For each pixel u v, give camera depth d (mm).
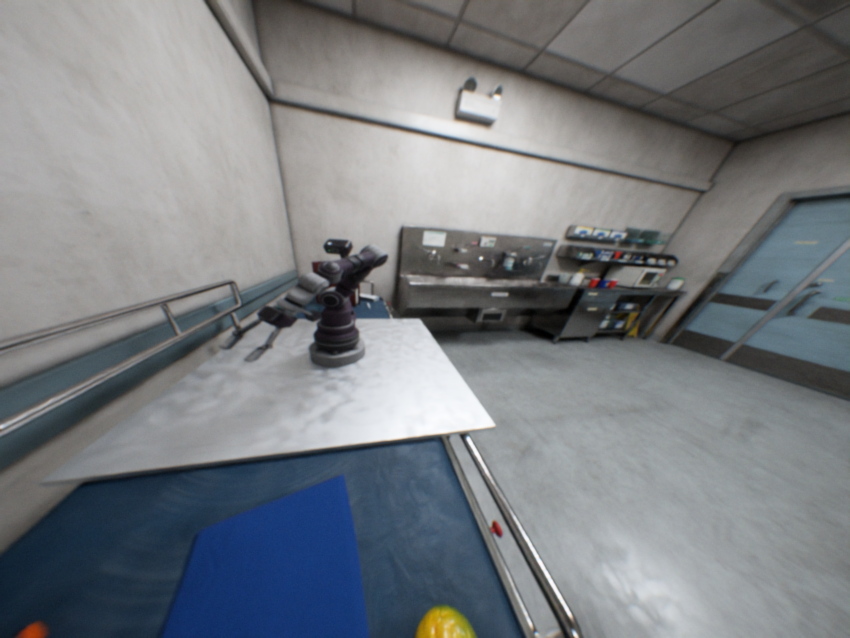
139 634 194
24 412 292
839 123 1732
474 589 235
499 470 984
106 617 201
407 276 2068
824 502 947
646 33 1232
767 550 768
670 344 2743
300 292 366
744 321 2230
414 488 328
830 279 1820
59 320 403
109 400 463
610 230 2331
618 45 1312
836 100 1600
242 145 1048
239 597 216
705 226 2409
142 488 303
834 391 1809
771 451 1199
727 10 1096
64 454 408
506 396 1503
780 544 788
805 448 1237
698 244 2460
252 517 278
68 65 420
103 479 308
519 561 696
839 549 786
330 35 1280
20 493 355
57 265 401
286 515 282
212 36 840
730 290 2312
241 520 274
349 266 421
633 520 829
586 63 1447
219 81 879
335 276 396
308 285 367
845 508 928
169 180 641
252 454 347
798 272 1952
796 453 1198
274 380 532
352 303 1244
